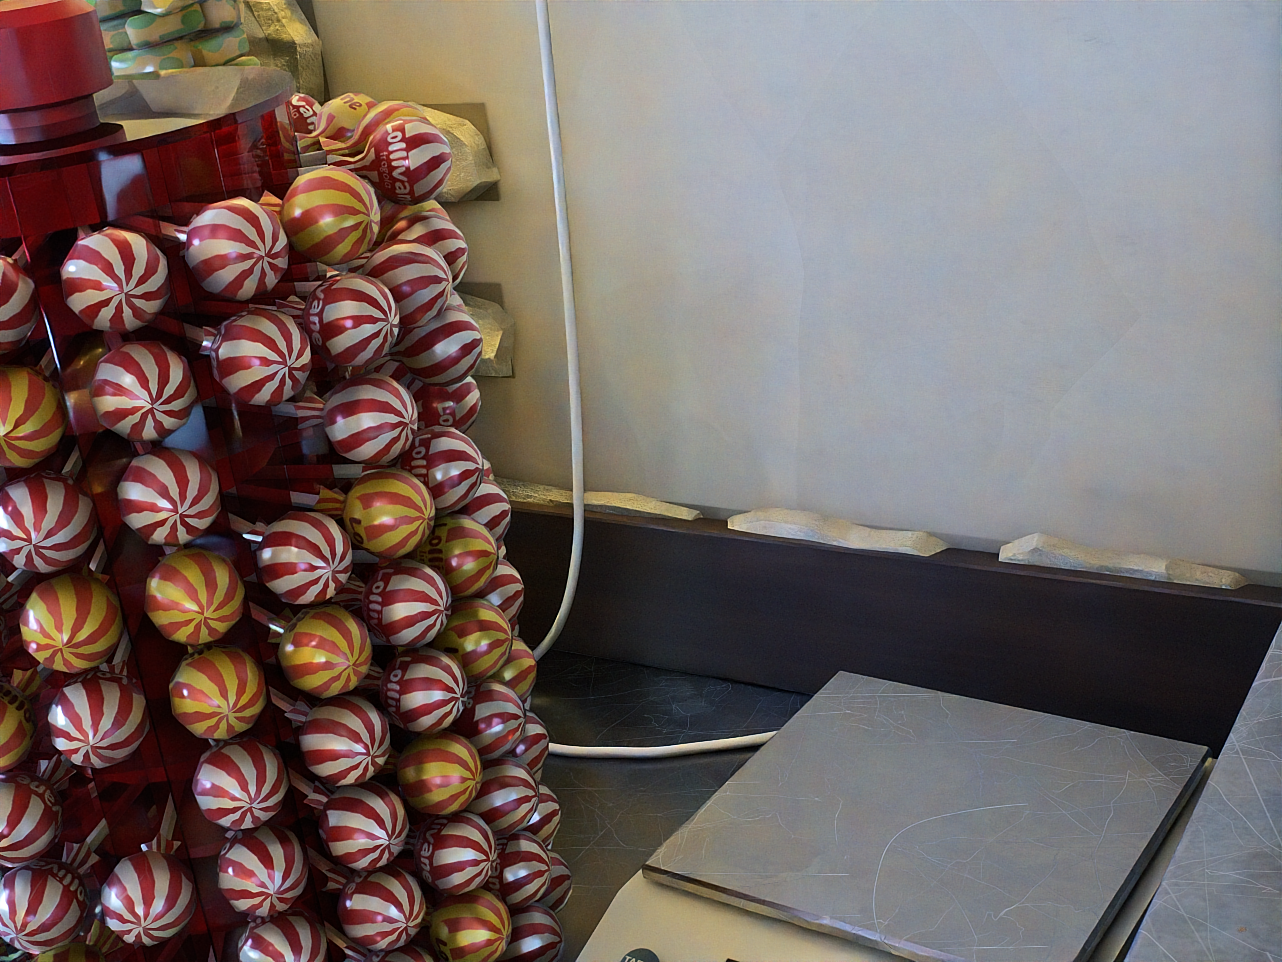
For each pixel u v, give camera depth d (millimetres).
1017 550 652
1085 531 642
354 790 467
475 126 708
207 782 439
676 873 542
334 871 496
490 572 493
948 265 628
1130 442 619
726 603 722
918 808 558
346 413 441
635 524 730
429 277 457
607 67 667
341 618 446
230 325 413
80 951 465
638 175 679
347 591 479
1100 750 576
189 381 405
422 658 476
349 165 480
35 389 394
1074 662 649
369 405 440
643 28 652
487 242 730
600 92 673
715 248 674
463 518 494
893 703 620
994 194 608
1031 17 577
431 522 459
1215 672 621
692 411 711
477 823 500
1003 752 582
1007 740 588
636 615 750
